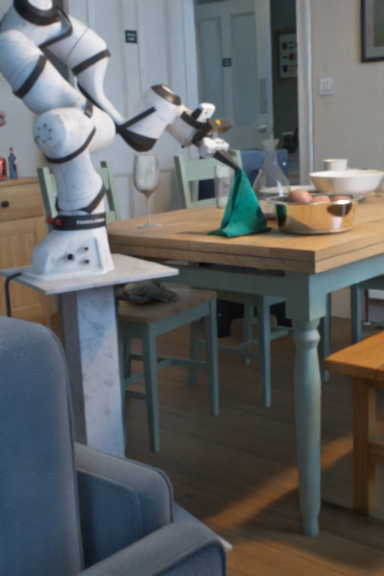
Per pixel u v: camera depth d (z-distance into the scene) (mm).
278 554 2028
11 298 4076
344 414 2949
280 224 2146
